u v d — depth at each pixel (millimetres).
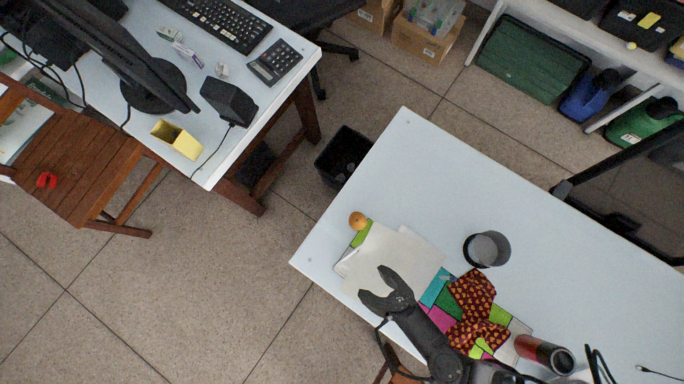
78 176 1254
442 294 823
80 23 709
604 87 1608
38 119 1584
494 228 872
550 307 818
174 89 753
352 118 1793
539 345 693
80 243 1639
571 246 856
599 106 1630
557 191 1034
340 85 1848
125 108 985
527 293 828
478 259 779
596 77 1621
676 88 1287
